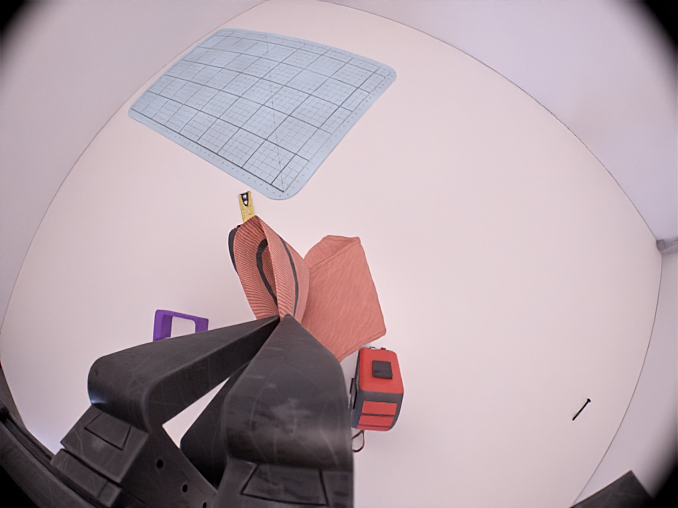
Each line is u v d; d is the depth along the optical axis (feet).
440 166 0.993
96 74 0.872
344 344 0.842
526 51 0.889
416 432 0.765
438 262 0.904
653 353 0.666
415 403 0.793
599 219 0.926
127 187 1.030
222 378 0.191
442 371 0.815
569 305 0.838
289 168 0.995
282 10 1.368
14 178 0.703
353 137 1.031
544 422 0.723
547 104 1.069
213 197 0.988
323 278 0.847
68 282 0.925
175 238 0.954
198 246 0.942
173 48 1.222
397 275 0.898
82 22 0.554
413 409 0.788
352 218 0.949
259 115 1.070
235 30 1.308
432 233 0.928
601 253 0.883
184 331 0.868
